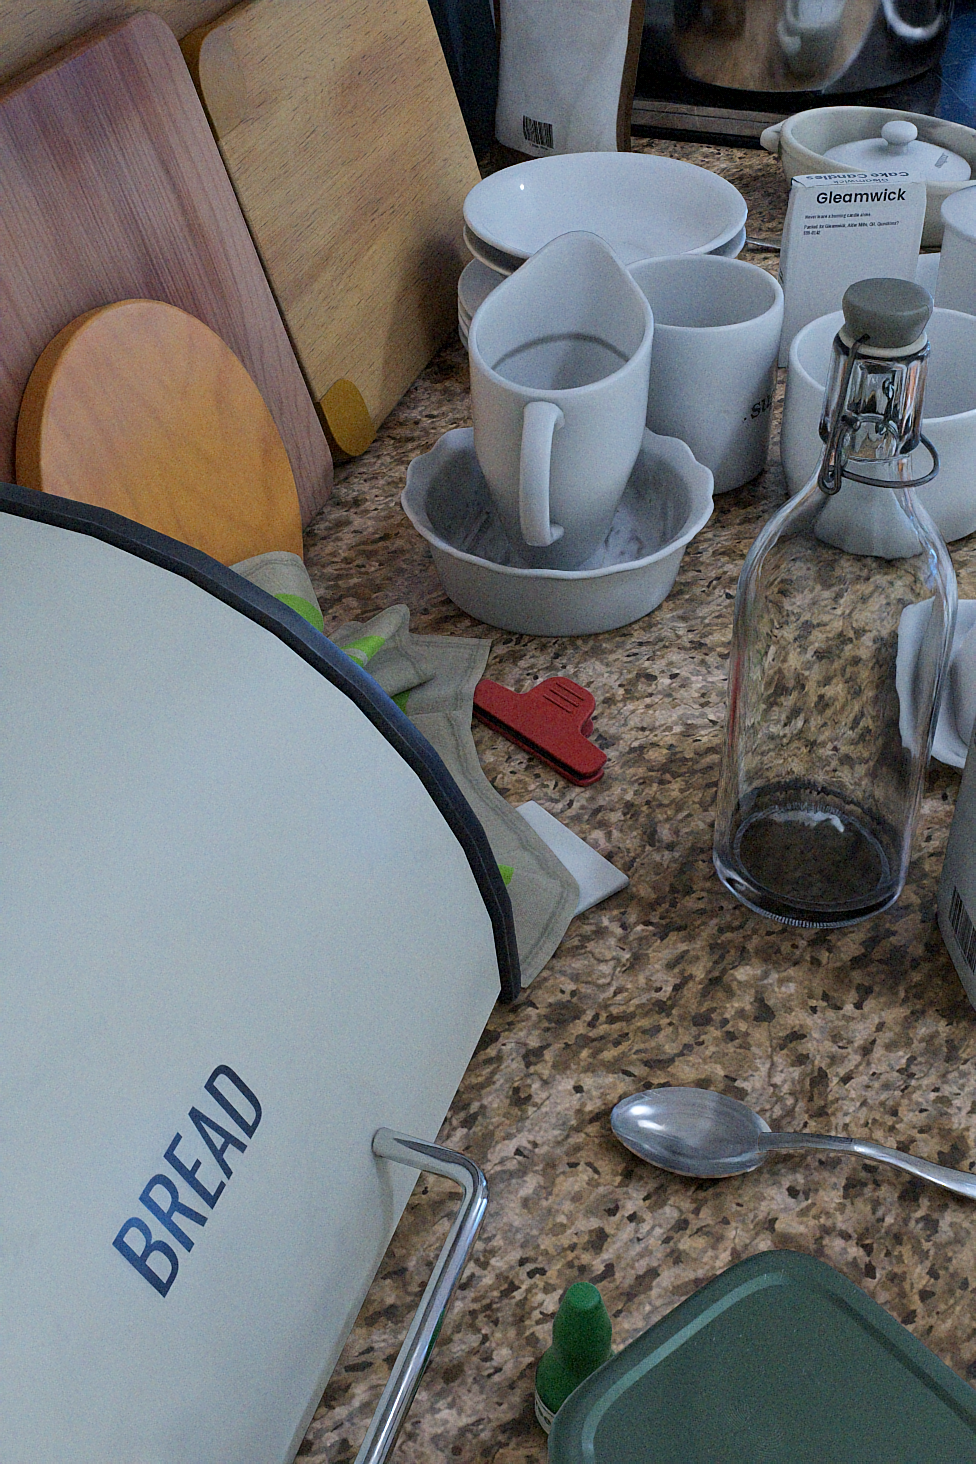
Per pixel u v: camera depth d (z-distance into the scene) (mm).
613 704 730
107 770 468
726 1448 351
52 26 699
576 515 734
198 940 455
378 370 907
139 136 719
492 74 1215
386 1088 505
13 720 467
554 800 683
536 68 1112
